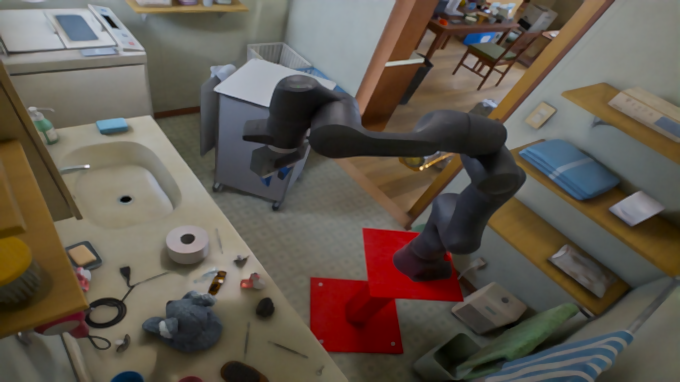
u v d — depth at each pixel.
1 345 0.517
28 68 1.481
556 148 1.376
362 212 2.493
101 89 1.713
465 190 1.046
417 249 1.279
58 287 0.469
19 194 0.551
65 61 1.530
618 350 0.764
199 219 1.294
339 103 0.735
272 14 2.491
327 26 2.292
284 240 2.204
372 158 2.920
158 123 2.694
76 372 0.844
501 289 1.881
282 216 2.328
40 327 0.590
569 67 1.372
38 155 0.677
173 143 2.582
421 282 1.369
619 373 0.831
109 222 1.358
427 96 3.831
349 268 2.160
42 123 1.313
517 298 1.970
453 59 4.669
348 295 2.023
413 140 0.730
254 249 2.118
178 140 2.613
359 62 2.201
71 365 0.852
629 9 1.177
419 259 1.291
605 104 1.162
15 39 1.513
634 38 1.196
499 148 0.824
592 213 1.252
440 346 1.663
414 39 2.282
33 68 1.491
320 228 2.324
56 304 0.455
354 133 0.688
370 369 1.780
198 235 1.149
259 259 2.079
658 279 1.404
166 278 1.119
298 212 2.378
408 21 2.120
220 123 1.885
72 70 1.636
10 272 0.383
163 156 1.467
